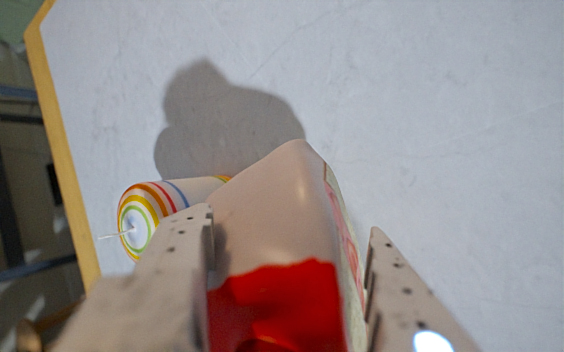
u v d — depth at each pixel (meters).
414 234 0.157
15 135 2.081
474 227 0.143
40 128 2.212
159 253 0.075
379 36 0.158
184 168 0.243
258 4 0.194
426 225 0.154
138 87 0.264
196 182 0.183
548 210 0.129
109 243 0.310
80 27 0.304
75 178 0.337
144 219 0.153
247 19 0.199
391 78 0.156
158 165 0.259
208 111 0.224
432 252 0.153
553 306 0.130
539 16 0.125
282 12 0.186
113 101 0.286
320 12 0.173
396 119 0.157
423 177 0.153
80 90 0.314
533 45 0.127
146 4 0.250
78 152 0.327
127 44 0.267
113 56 0.280
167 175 0.254
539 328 0.133
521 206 0.133
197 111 0.230
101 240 0.318
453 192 0.146
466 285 0.147
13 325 1.779
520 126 0.131
